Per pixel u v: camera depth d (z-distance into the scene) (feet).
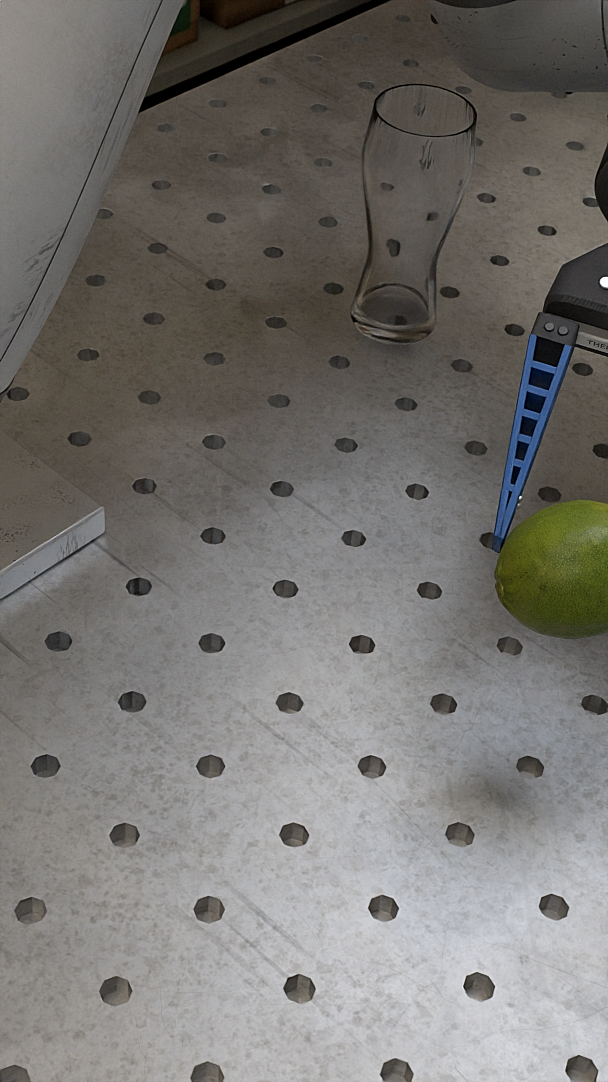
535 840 2.180
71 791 2.173
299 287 3.072
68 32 1.361
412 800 2.211
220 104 3.576
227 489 2.639
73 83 1.390
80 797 2.167
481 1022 1.975
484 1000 1.997
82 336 2.903
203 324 2.960
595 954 2.059
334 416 2.799
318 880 2.104
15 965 1.976
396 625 2.449
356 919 2.066
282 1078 1.899
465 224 3.283
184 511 2.592
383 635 2.431
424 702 2.342
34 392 2.777
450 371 2.921
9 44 1.343
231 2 8.597
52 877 2.072
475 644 2.434
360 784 2.224
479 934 2.065
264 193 3.303
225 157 3.394
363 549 2.564
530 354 2.186
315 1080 1.901
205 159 3.379
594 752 2.301
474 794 2.228
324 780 2.223
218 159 3.412
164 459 2.679
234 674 2.349
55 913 2.034
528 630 2.465
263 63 3.706
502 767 2.267
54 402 2.762
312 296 3.054
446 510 2.648
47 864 2.086
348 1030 1.951
